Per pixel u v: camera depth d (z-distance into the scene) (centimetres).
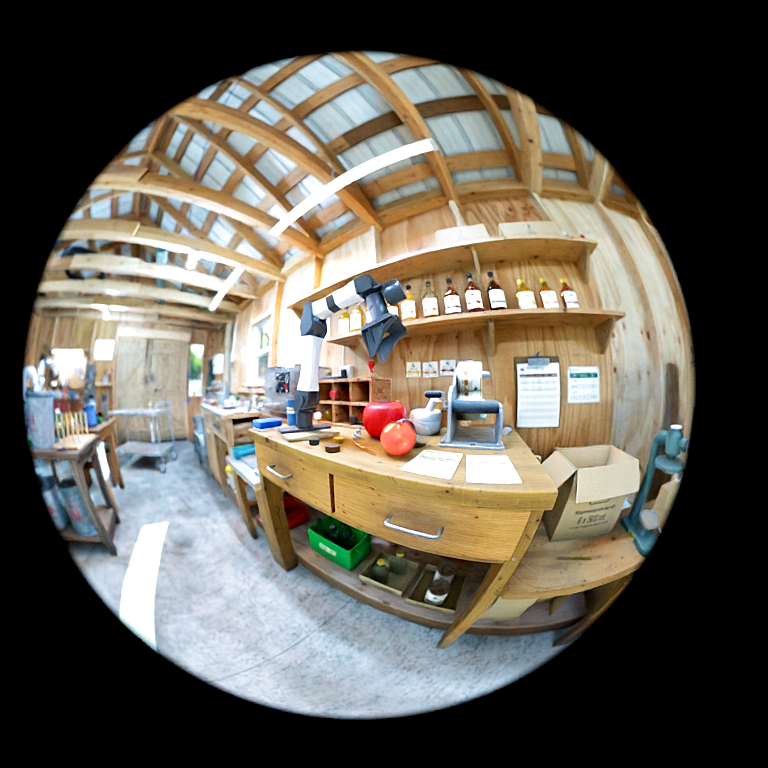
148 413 144.6
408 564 65.4
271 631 26.7
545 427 57.3
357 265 130.1
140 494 81.4
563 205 33.6
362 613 45.0
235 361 255.2
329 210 121.9
